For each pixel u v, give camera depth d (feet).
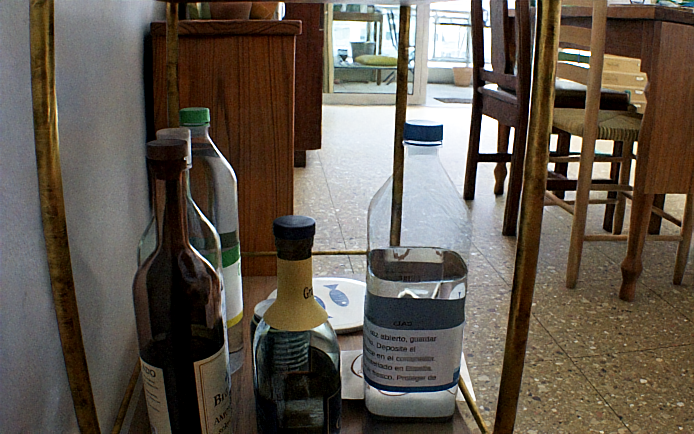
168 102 2.963
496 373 4.036
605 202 6.555
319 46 9.018
